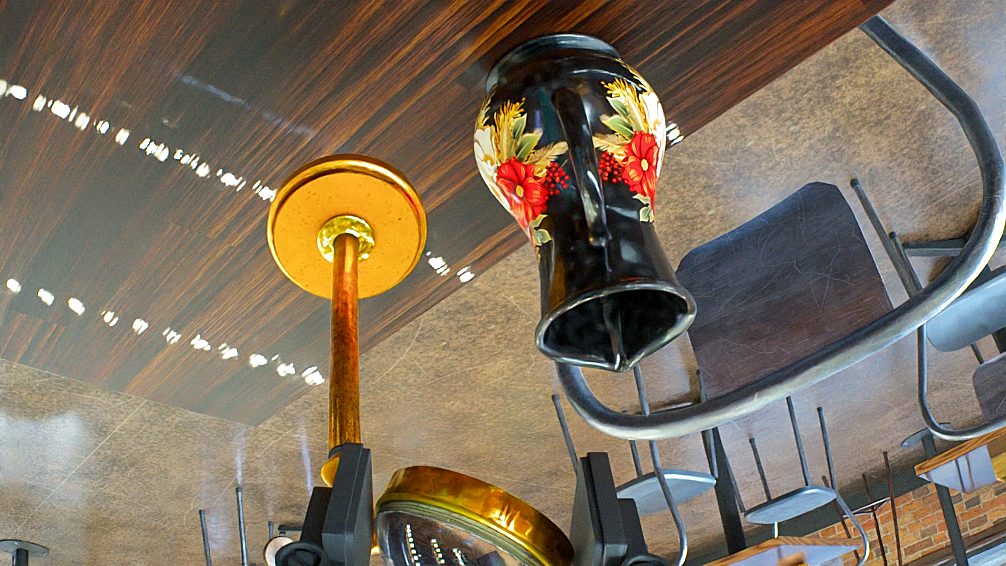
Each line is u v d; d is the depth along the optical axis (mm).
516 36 403
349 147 455
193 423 2871
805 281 715
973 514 4916
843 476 5050
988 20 1646
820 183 715
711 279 777
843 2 403
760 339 734
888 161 2107
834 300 692
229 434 2994
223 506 3705
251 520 3935
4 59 343
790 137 1969
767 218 751
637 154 376
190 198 467
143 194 455
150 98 393
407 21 384
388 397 2900
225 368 650
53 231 465
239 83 398
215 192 466
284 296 574
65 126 394
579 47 391
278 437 3075
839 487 5302
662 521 5105
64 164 418
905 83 1829
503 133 382
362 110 431
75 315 549
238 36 371
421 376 2795
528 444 3502
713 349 761
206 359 633
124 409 2702
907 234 2469
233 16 360
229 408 715
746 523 5657
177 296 552
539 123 370
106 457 3049
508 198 395
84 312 548
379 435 3186
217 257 521
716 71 443
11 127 383
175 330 589
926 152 2091
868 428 4223
